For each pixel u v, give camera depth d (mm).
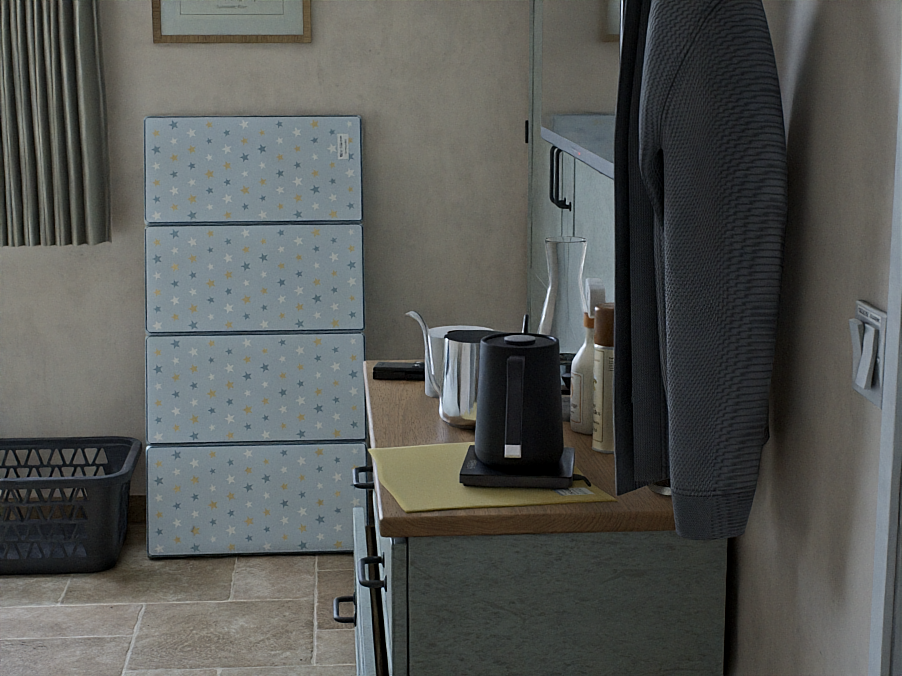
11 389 4481
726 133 1676
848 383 1564
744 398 1699
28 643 3694
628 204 1745
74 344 4469
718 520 1727
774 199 1668
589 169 3339
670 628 1996
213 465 4279
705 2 1650
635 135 1721
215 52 4341
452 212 4475
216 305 4309
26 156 4251
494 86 4415
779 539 1815
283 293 4324
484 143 4444
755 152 1669
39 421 4504
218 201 4329
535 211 4229
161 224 4323
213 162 4336
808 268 1689
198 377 4292
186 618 3846
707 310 1670
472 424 2318
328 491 4296
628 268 1764
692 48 1639
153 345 4290
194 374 4292
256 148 4347
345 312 4333
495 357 2032
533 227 4276
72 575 4144
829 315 1620
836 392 1601
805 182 1695
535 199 4225
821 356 1649
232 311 4311
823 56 1626
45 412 4501
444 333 2532
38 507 4083
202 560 4254
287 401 4305
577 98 2261
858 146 1523
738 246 1688
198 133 4338
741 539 1985
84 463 4538
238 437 4289
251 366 4304
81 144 4277
